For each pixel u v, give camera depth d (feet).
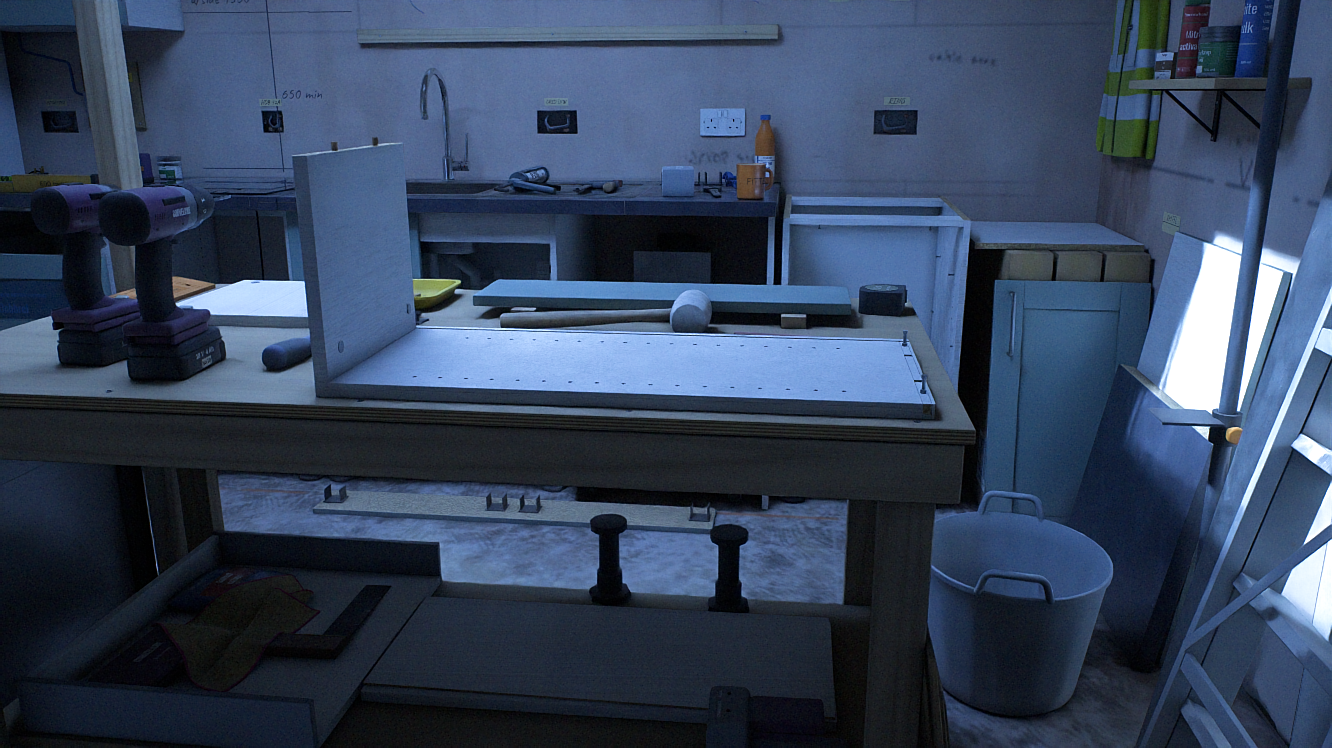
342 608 5.826
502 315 4.981
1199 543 6.475
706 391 3.779
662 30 10.454
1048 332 8.823
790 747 4.603
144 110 11.503
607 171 11.003
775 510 9.764
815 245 10.697
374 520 9.567
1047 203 10.498
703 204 8.935
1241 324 6.045
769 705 4.506
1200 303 7.397
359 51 11.007
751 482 3.693
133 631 5.534
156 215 3.966
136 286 4.069
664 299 5.136
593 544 9.046
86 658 5.168
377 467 3.876
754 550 8.918
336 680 5.115
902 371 4.038
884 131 10.562
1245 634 5.110
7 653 5.461
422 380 3.935
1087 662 7.160
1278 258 6.469
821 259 10.730
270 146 11.422
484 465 3.815
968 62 10.236
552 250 9.427
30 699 4.762
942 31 10.190
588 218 10.824
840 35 10.326
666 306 5.140
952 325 9.307
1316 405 4.730
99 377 4.207
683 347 4.426
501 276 11.277
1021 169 10.443
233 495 10.170
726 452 3.675
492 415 3.749
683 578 8.411
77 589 5.984
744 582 8.339
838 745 4.616
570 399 3.797
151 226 3.934
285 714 4.594
